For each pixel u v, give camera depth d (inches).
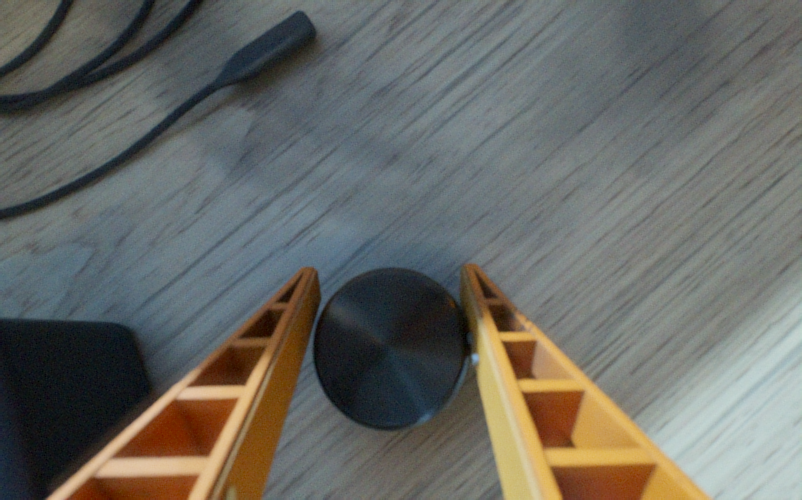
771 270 4.87
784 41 5.46
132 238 6.04
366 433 5.03
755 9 5.61
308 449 5.08
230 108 6.32
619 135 5.46
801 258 4.85
